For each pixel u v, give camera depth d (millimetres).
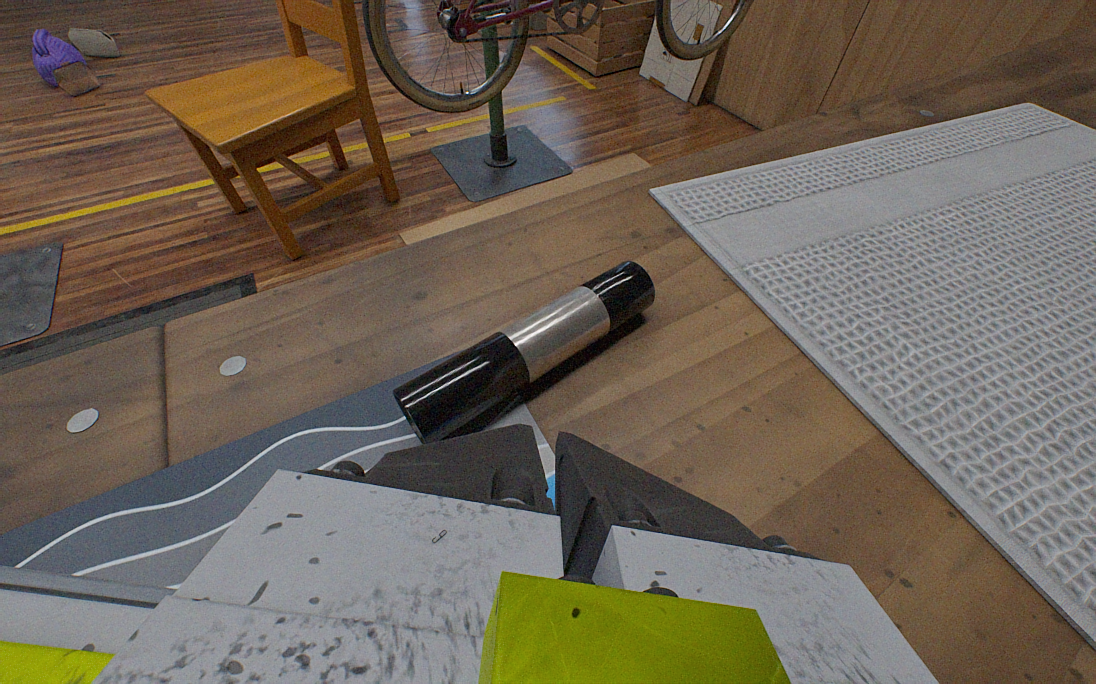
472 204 1814
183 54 2744
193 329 229
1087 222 296
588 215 296
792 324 234
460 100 1423
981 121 387
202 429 194
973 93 431
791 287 252
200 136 1258
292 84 1469
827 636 60
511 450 103
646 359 222
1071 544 167
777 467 187
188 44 2849
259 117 1311
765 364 221
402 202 1814
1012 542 167
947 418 200
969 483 182
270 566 51
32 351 1308
